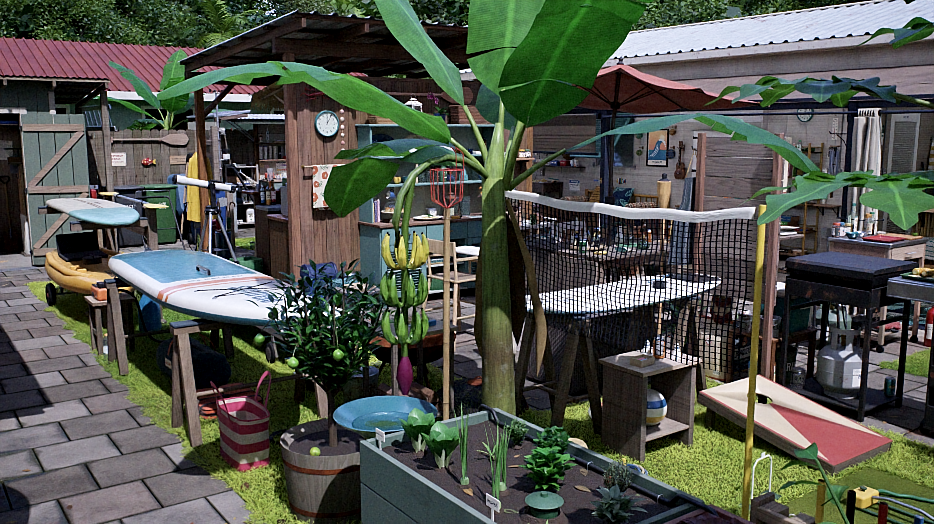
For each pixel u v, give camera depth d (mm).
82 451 4667
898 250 6630
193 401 4719
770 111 11680
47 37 33852
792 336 5675
